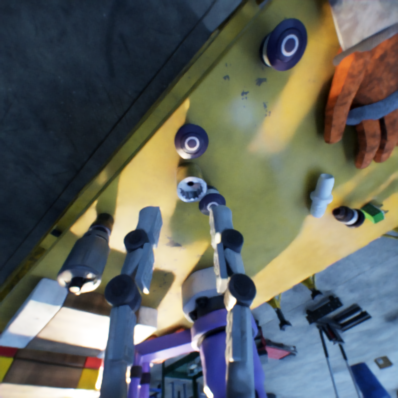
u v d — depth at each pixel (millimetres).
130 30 870
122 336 70
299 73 212
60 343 382
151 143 231
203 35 915
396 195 340
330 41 199
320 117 242
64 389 412
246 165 265
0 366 365
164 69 967
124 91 995
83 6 809
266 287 450
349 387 6649
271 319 2757
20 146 1070
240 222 323
